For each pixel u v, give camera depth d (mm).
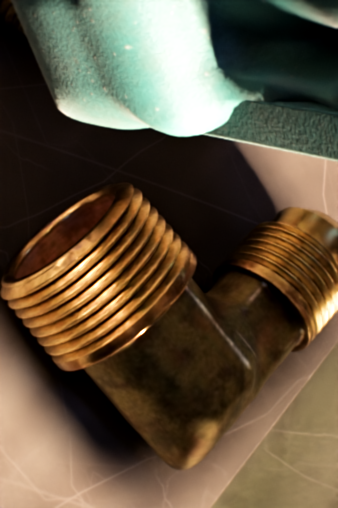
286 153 253
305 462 239
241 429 236
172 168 244
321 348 245
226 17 139
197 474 231
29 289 206
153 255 209
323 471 239
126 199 209
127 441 229
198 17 139
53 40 146
